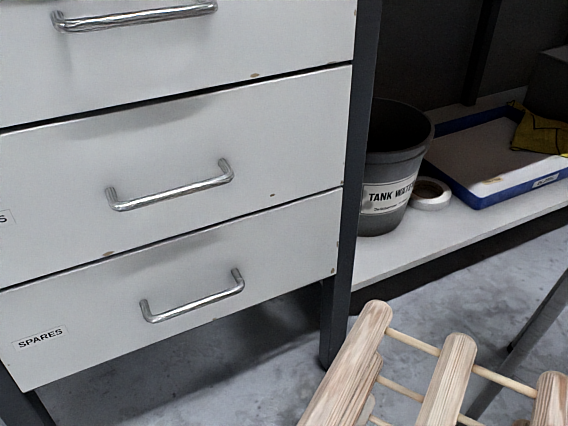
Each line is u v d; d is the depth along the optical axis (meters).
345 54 0.542
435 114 1.556
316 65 0.532
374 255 1.010
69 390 0.955
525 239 1.316
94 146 0.467
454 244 1.036
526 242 1.305
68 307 0.563
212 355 1.019
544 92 1.480
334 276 0.794
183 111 0.490
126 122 0.468
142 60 0.442
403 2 1.347
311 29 0.504
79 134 0.454
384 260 0.997
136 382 0.968
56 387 0.961
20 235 0.484
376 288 1.172
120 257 0.557
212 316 0.691
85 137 0.458
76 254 0.527
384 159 0.898
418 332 1.063
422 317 1.097
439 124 1.408
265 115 0.539
